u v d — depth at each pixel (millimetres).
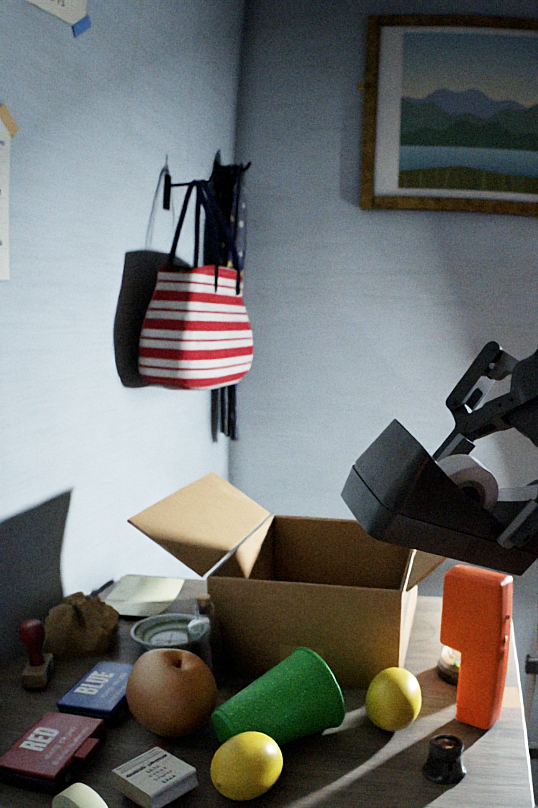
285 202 1374
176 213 1118
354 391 1505
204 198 1035
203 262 1284
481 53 1206
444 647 795
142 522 730
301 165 1341
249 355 1241
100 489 997
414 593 930
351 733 671
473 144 1283
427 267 1397
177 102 1020
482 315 1421
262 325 1473
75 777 568
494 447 1516
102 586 1031
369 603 720
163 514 775
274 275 1432
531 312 1407
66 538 911
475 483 485
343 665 747
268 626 741
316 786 588
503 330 1427
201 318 1019
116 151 865
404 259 1396
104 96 790
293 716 615
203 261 1283
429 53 1217
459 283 1402
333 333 1466
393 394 1499
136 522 722
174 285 992
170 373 1016
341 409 1522
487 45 1197
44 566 858
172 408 1237
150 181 994
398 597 714
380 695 655
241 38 1233
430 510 443
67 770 555
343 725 685
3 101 584
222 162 1286
